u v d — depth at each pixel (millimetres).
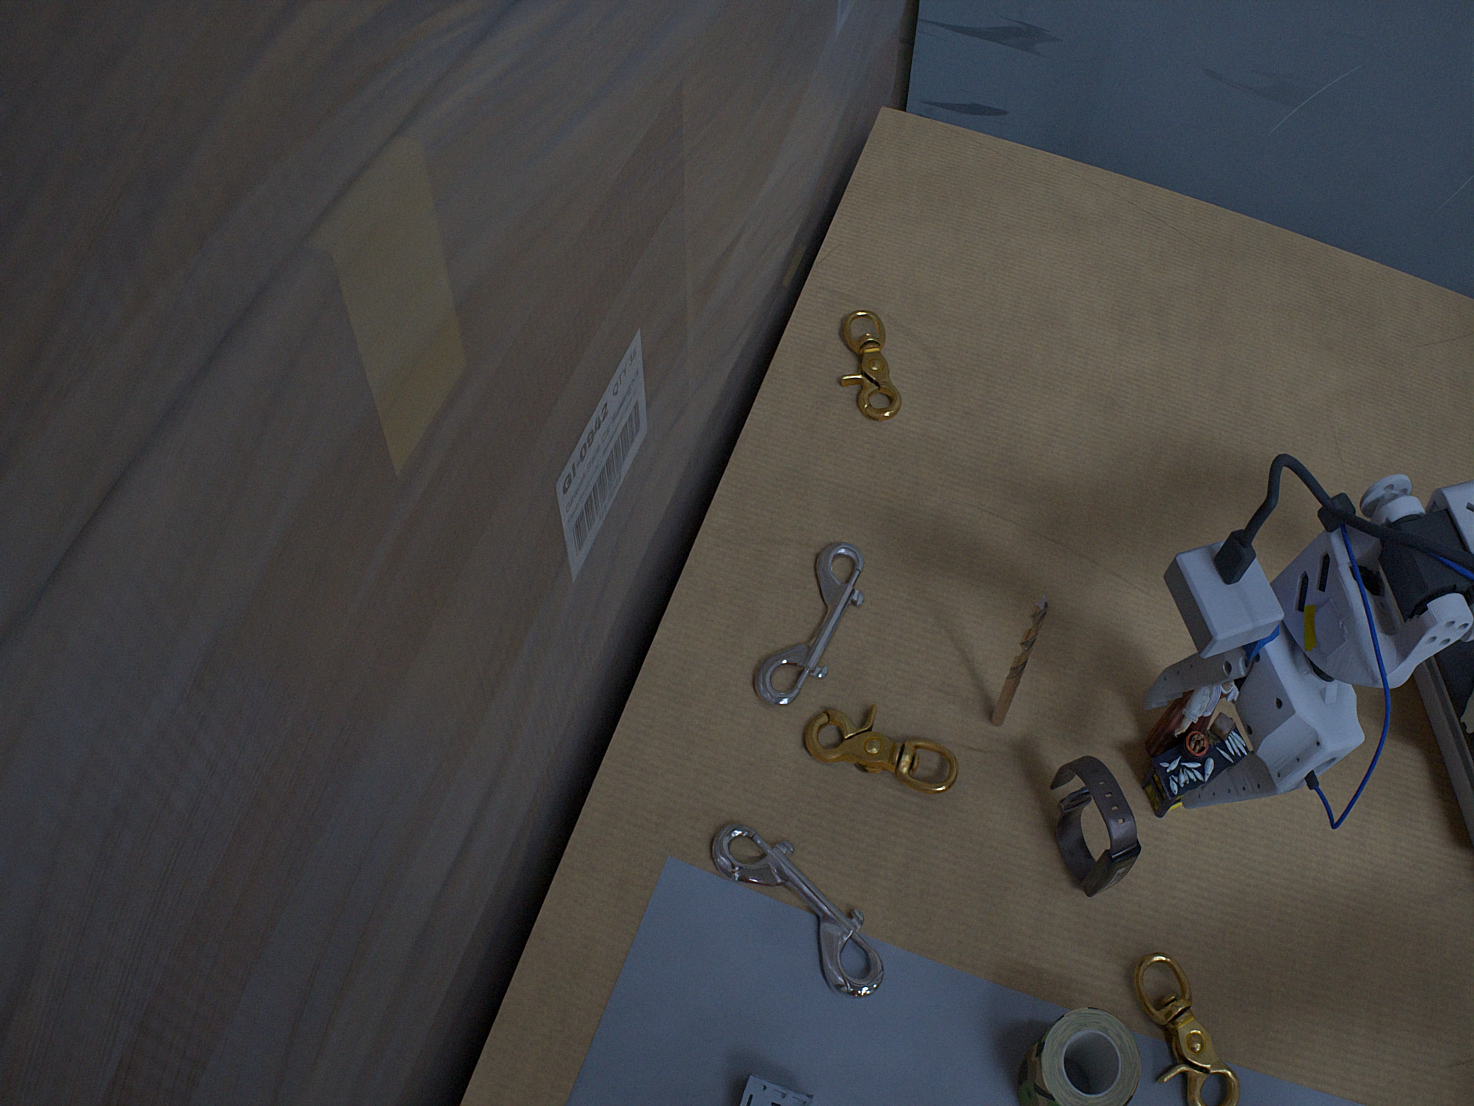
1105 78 1273
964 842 605
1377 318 857
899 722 645
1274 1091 524
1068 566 709
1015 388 793
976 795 620
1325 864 596
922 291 846
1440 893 584
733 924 575
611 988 555
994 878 593
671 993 554
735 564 703
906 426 770
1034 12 1246
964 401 785
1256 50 1171
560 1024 543
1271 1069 531
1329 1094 522
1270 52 1166
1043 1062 489
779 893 587
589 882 586
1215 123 1257
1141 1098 524
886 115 975
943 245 877
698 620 680
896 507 731
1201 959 566
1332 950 567
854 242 875
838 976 552
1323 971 560
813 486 739
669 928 573
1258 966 563
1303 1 1107
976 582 700
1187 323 840
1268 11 1132
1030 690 658
